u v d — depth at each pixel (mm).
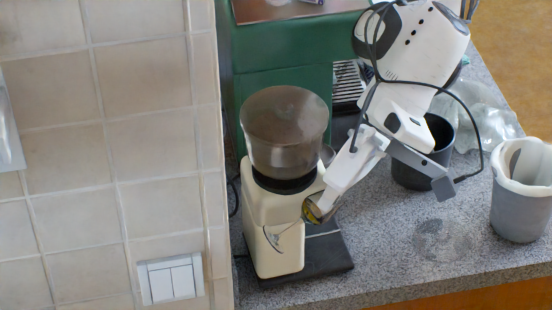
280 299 1545
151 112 1057
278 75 1610
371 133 1283
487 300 1666
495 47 3404
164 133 1079
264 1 1582
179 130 1081
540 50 3389
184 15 979
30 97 1007
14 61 973
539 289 1675
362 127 1405
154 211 1161
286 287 1563
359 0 1581
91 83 1011
